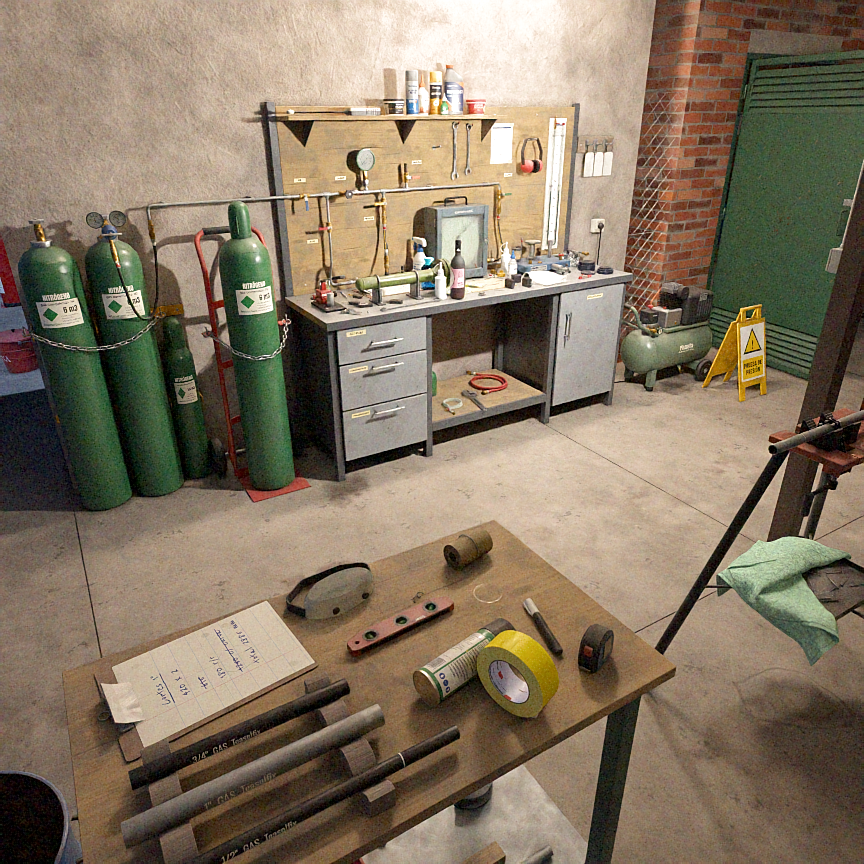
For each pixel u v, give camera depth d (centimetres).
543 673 102.4
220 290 329.6
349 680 114.8
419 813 93.0
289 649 121.1
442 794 95.4
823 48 490.3
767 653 230.7
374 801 91.0
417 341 331.2
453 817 156.6
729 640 236.5
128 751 101.8
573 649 121.2
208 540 294.4
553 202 409.3
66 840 120.1
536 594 135.2
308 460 362.7
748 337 427.5
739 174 482.1
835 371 236.4
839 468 167.7
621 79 407.0
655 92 459.3
